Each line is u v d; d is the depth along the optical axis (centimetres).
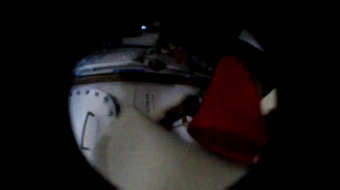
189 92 51.6
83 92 19.1
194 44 154.7
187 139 29.4
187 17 151.3
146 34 81.7
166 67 49.0
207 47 115.8
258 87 43.2
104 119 19.3
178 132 30.4
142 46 87.1
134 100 33.0
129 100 31.9
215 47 97.0
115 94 30.6
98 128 16.1
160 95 40.7
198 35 131.8
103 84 30.5
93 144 11.7
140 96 35.7
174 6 79.0
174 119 6.6
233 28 47.3
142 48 90.1
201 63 64.8
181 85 51.8
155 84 44.7
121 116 6.0
